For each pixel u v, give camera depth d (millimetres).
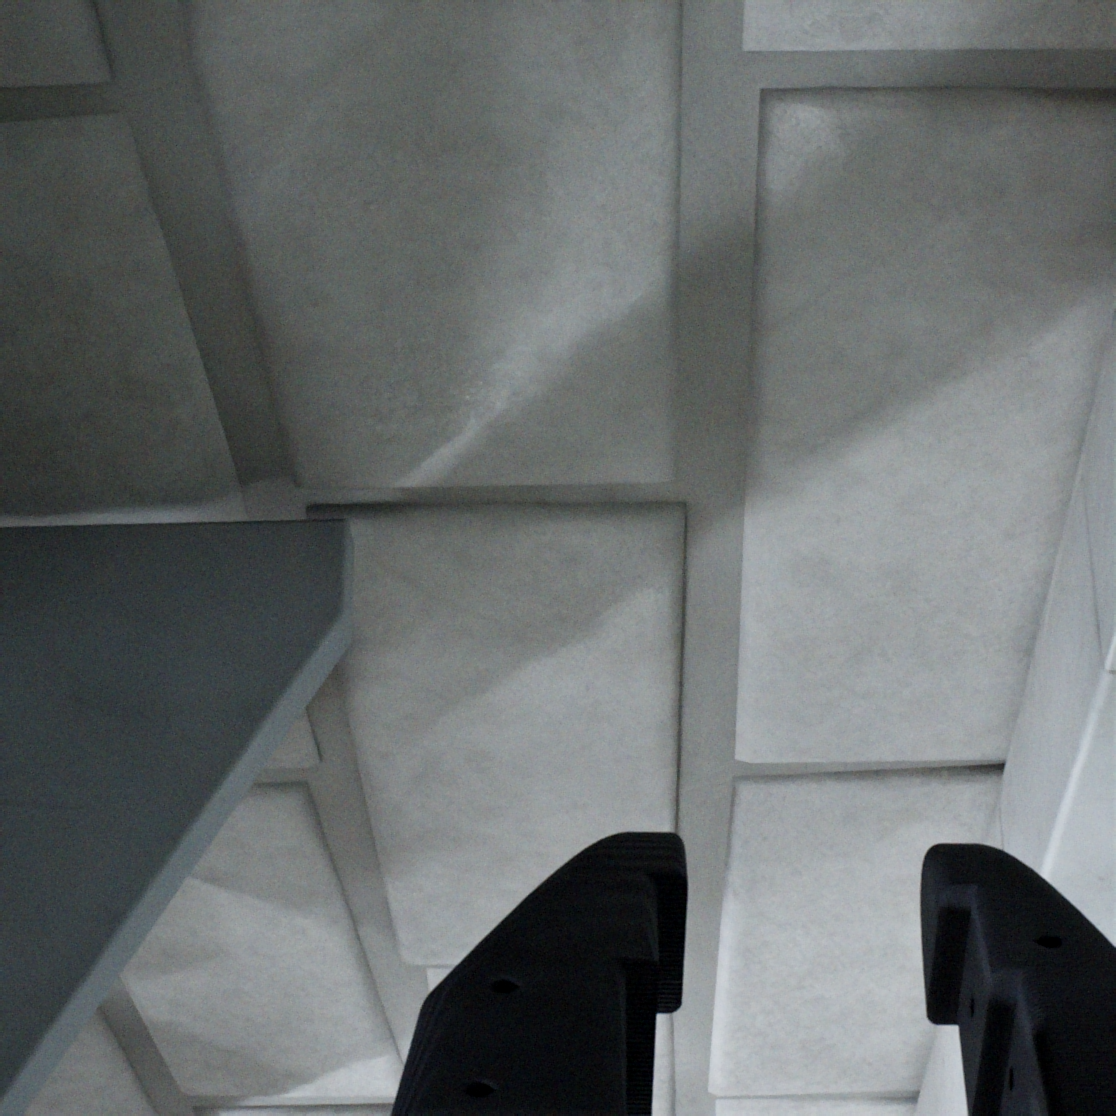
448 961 663
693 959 673
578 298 420
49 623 456
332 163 390
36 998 424
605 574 494
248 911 638
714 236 409
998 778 575
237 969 672
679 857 176
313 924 645
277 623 455
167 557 462
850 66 374
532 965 164
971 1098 170
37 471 463
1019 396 442
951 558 489
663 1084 753
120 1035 725
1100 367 435
